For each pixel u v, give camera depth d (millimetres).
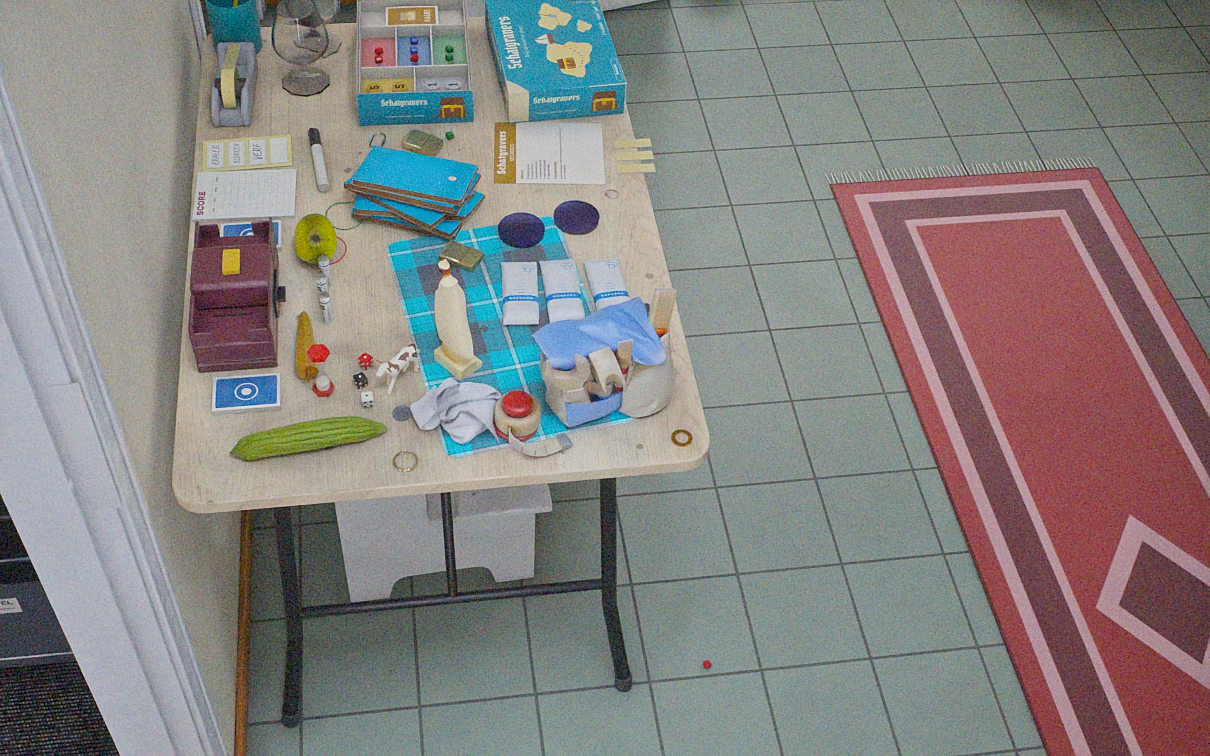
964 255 3140
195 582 1983
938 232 3187
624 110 2235
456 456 1765
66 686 2351
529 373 1863
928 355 2931
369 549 2369
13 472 1415
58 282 1294
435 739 2315
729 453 2742
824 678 2420
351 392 1830
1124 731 2371
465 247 1999
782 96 3507
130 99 1779
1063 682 2429
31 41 1311
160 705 1817
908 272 3096
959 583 2562
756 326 2974
